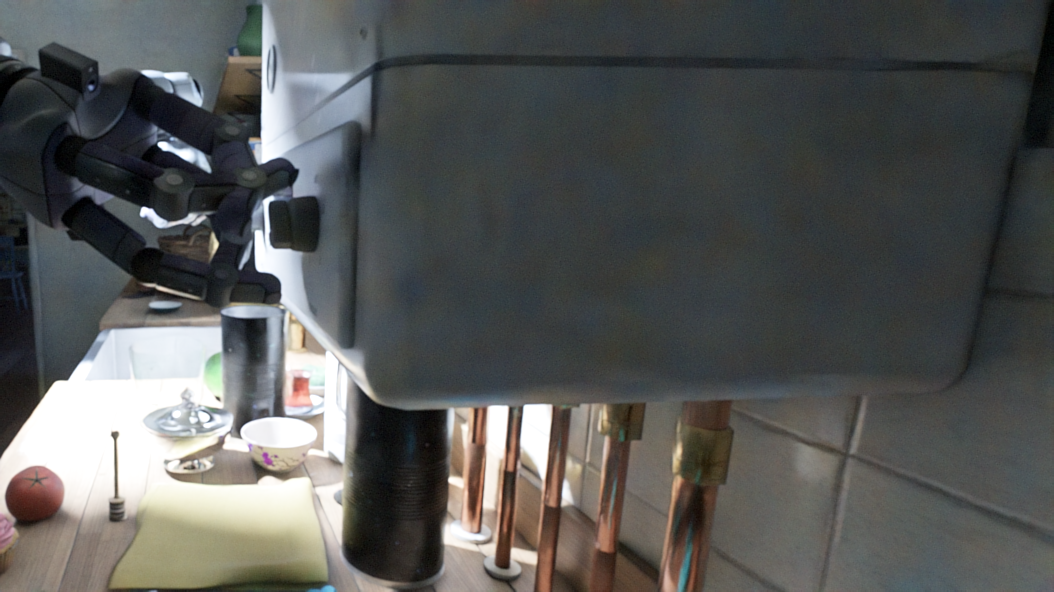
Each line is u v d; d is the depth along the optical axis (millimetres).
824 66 244
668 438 455
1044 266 254
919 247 262
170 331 1771
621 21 235
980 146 256
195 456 767
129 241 338
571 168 244
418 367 254
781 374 268
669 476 455
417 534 545
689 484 349
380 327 257
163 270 332
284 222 319
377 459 540
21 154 323
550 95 238
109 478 777
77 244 3157
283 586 557
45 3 2935
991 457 272
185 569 578
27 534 647
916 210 259
